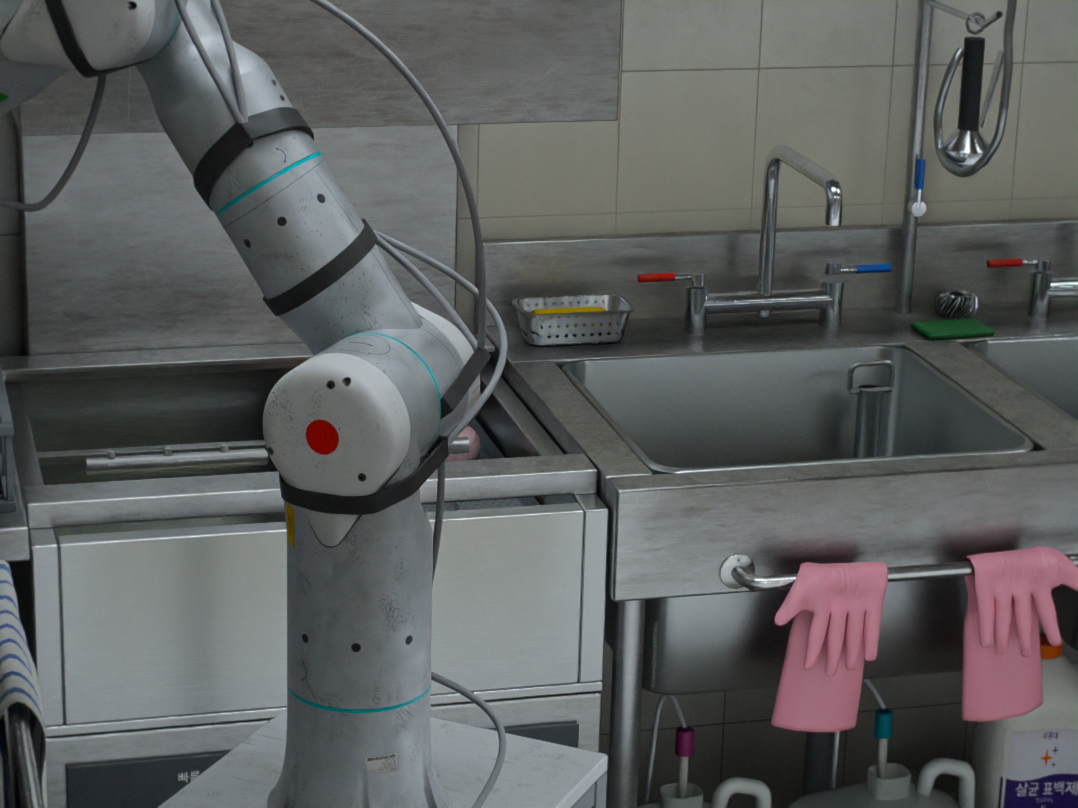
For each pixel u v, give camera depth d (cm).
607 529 299.1
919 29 357.9
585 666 303.8
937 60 365.8
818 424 355.6
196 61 216.0
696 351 349.6
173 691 291.4
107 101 270.3
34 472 304.9
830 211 331.4
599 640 303.2
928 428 346.2
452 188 347.8
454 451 327.1
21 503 286.2
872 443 349.6
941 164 343.9
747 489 299.8
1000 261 367.1
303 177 215.8
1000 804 352.5
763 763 393.9
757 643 312.2
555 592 299.8
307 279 215.2
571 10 280.0
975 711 312.3
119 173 335.7
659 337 355.5
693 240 362.2
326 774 219.0
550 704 304.1
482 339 222.7
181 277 342.0
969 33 365.8
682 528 299.2
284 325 347.7
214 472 353.6
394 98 278.0
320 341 219.0
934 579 315.7
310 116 276.2
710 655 311.0
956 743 401.7
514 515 295.6
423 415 212.6
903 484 304.9
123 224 337.9
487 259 355.3
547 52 280.8
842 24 360.5
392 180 345.3
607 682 382.8
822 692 305.0
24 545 279.6
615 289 361.5
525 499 322.0
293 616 217.6
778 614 296.3
